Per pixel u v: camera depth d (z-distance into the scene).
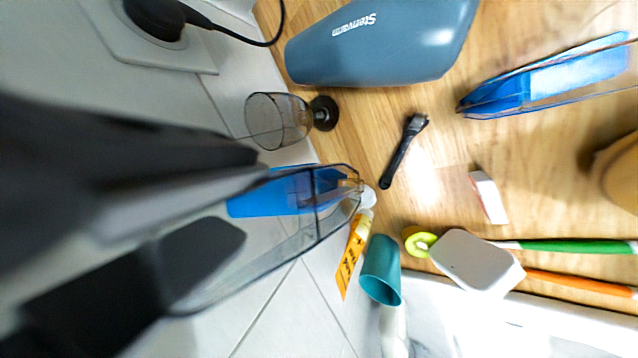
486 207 0.165
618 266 0.150
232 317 0.135
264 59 0.254
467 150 0.175
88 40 0.108
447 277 0.258
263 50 0.257
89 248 0.089
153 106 0.127
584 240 0.153
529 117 0.141
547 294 0.191
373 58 0.128
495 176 0.171
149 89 0.128
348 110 0.232
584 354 0.286
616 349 0.161
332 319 0.234
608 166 0.113
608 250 0.142
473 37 0.139
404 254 0.290
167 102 0.135
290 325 0.177
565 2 0.111
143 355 0.095
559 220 0.158
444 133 0.180
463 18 0.090
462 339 0.386
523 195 0.165
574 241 0.156
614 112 0.118
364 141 0.239
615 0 0.101
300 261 0.212
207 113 0.160
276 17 0.232
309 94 0.257
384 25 0.111
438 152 0.191
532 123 0.142
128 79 0.119
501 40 0.132
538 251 0.179
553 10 0.114
